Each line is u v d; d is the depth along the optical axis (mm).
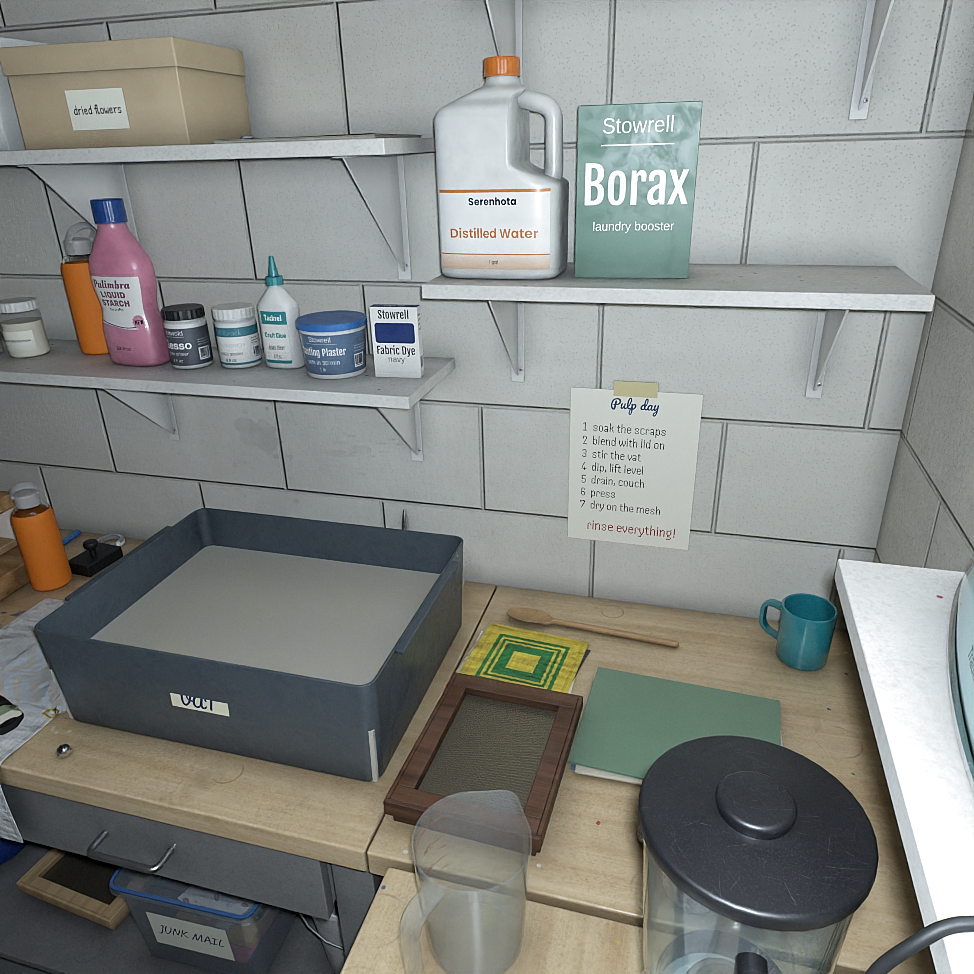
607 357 1207
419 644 1089
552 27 1041
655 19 1004
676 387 1196
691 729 1060
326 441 1420
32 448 1637
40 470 1658
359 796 983
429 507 1416
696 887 447
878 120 982
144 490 1597
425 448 1367
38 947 1499
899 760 409
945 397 941
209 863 1027
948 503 895
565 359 1227
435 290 1013
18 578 1472
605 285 968
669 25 1002
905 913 815
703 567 1310
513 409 1288
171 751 1066
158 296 1393
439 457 1367
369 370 1224
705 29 993
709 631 1288
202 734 1052
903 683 465
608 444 1265
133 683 1043
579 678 1186
